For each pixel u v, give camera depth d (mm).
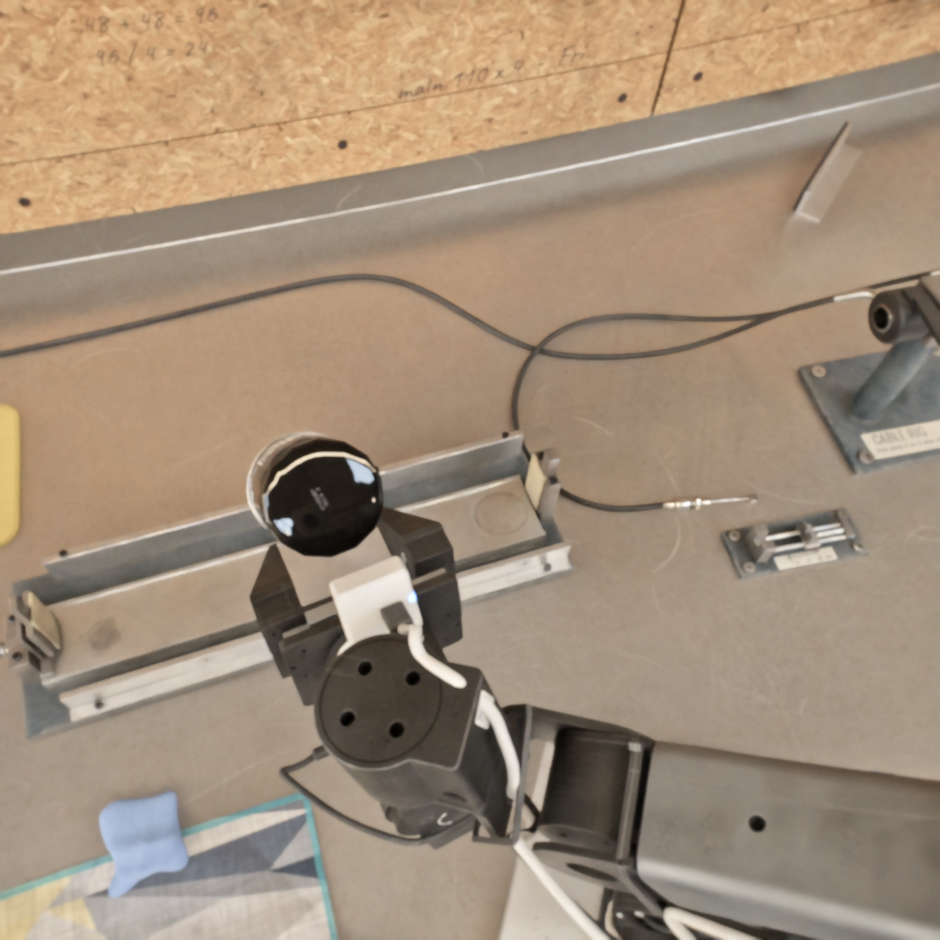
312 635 478
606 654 720
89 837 645
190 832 646
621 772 421
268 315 892
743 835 377
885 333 712
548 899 615
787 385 862
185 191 869
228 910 622
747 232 965
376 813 656
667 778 403
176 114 800
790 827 370
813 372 856
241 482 794
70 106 768
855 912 345
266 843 643
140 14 722
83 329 877
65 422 822
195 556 744
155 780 665
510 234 957
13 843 643
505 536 749
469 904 628
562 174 1006
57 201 840
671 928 470
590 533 776
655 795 401
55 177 819
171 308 893
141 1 714
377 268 928
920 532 785
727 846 377
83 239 903
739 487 803
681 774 402
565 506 789
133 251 930
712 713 699
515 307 906
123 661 689
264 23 755
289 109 827
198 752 675
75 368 853
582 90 907
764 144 1035
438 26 802
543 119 923
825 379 857
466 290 916
